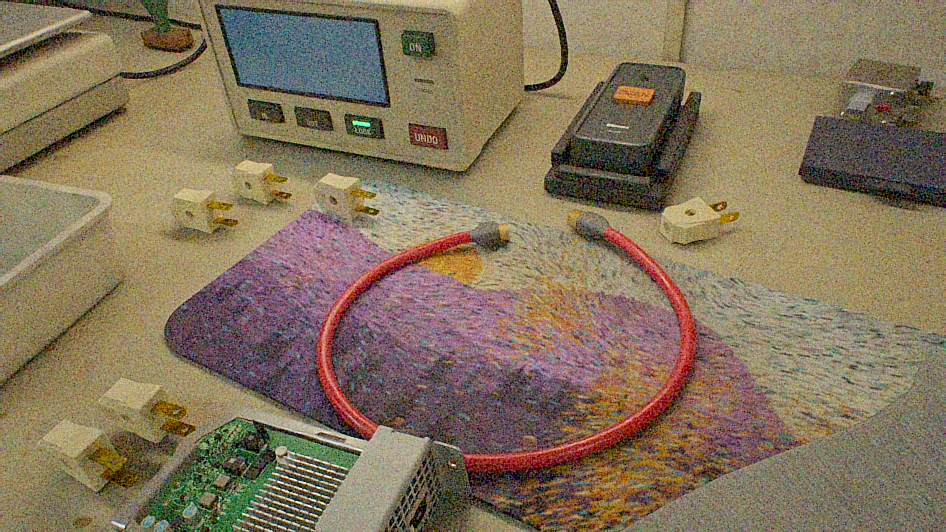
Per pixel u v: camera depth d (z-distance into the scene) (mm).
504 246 431
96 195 409
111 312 410
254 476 307
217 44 523
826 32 589
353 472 269
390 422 328
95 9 856
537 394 335
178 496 305
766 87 588
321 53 489
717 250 419
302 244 446
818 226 431
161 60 729
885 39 575
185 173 536
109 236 410
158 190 518
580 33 676
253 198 496
